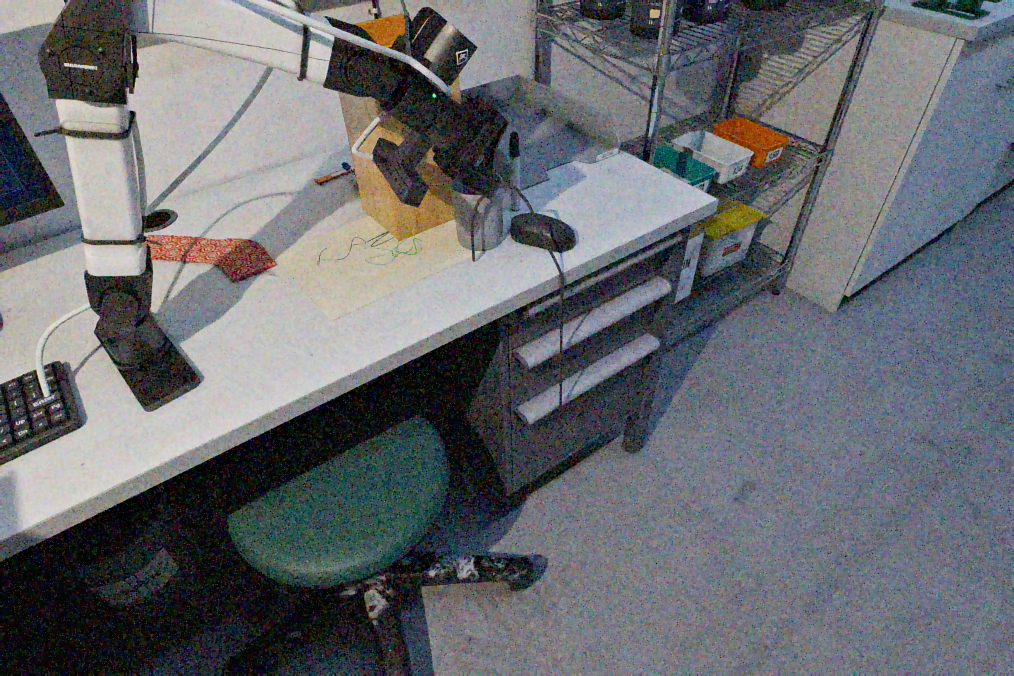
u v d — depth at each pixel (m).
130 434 0.673
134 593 1.146
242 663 1.076
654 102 1.111
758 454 1.521
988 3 1.440
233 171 1.118
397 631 1.093
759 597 1.252
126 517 1.289
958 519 1.370
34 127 0.898
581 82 1.507
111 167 0.588
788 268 1.910
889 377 1.706
